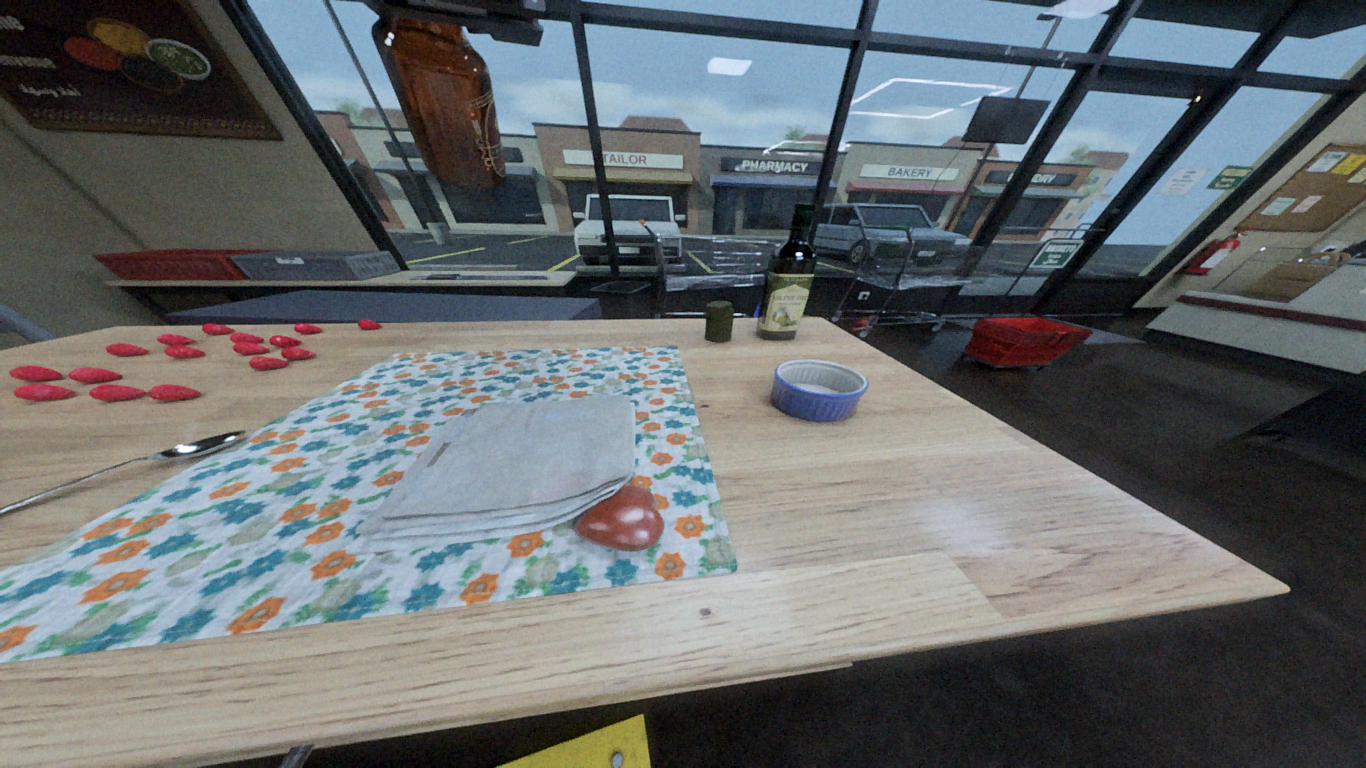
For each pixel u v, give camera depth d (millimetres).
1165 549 197
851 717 596
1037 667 670
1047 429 1460
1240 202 2711
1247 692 641
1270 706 623
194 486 223
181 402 319
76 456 248
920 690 633
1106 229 2775
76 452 252
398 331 522
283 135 1774
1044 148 2253
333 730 121
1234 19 2872
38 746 115
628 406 317
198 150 1776
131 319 1981
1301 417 1354
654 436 285
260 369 385
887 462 262
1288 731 592
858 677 649
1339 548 940
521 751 549
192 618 151
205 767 526
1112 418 1557
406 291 1983
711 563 181
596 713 593
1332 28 2963
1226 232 2899
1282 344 2140
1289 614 774
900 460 265
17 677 132
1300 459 1306
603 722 583
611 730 567
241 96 1653
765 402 345
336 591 163
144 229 1991
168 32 1490
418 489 215
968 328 2864
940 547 194
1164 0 2656
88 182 1815
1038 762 551
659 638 149
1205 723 599
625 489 205
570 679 135
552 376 387
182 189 1882
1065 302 3277
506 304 965
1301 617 768
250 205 1969
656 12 1621
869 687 635
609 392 354
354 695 129
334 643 145
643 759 537
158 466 240
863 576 177
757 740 567
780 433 295
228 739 118
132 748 115
